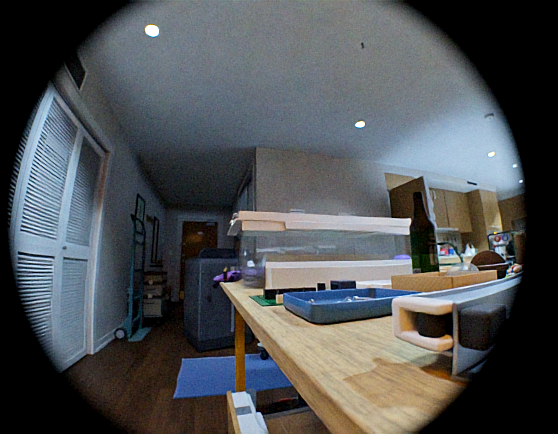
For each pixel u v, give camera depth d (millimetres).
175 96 2127
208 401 1295
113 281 2502
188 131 2738
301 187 3198
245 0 1261
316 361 126
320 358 130
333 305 210
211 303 2278
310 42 1586
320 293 311
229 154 3351
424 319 99
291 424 812
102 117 2018
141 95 2071
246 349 2249
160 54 1635
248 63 1784
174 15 1323
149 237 4179
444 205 4430
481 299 96
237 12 1345
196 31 1468
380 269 518
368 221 659
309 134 2859
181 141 2958
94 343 1917
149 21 1338
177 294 5439
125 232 2897
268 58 1738
